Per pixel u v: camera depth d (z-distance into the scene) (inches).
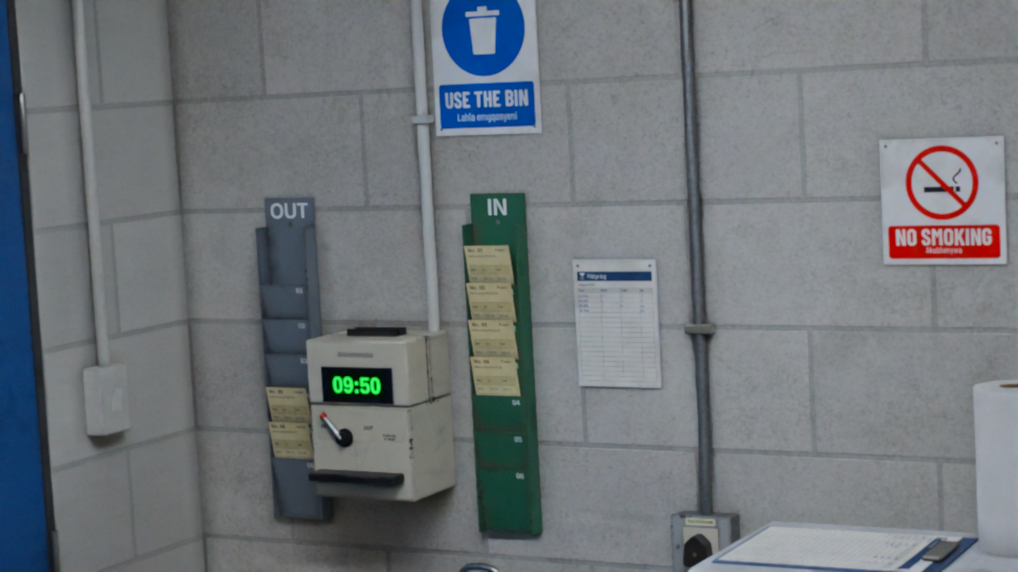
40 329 136.80
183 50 148.17
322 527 147.08
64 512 138.79
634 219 132.88
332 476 137.47
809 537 119.72
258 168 146.24
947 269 123.55
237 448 149.85
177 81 148.73
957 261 122.99
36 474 136.44
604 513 136.28
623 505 135.55
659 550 134.68
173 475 149.05
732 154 129.21
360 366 137.34
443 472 139.71
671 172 131.30
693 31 129.52
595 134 133.52
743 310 130.03
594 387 135.59
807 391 128.61
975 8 121.02
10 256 134.27
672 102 130.73
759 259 129.14
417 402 136.77
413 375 136.30
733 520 130.78
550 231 135.84
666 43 130.48
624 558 135.95
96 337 140.79
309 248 143.76
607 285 134.08
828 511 128.84
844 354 127.20
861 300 126.29
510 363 136.13
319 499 145.73
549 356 136.92
